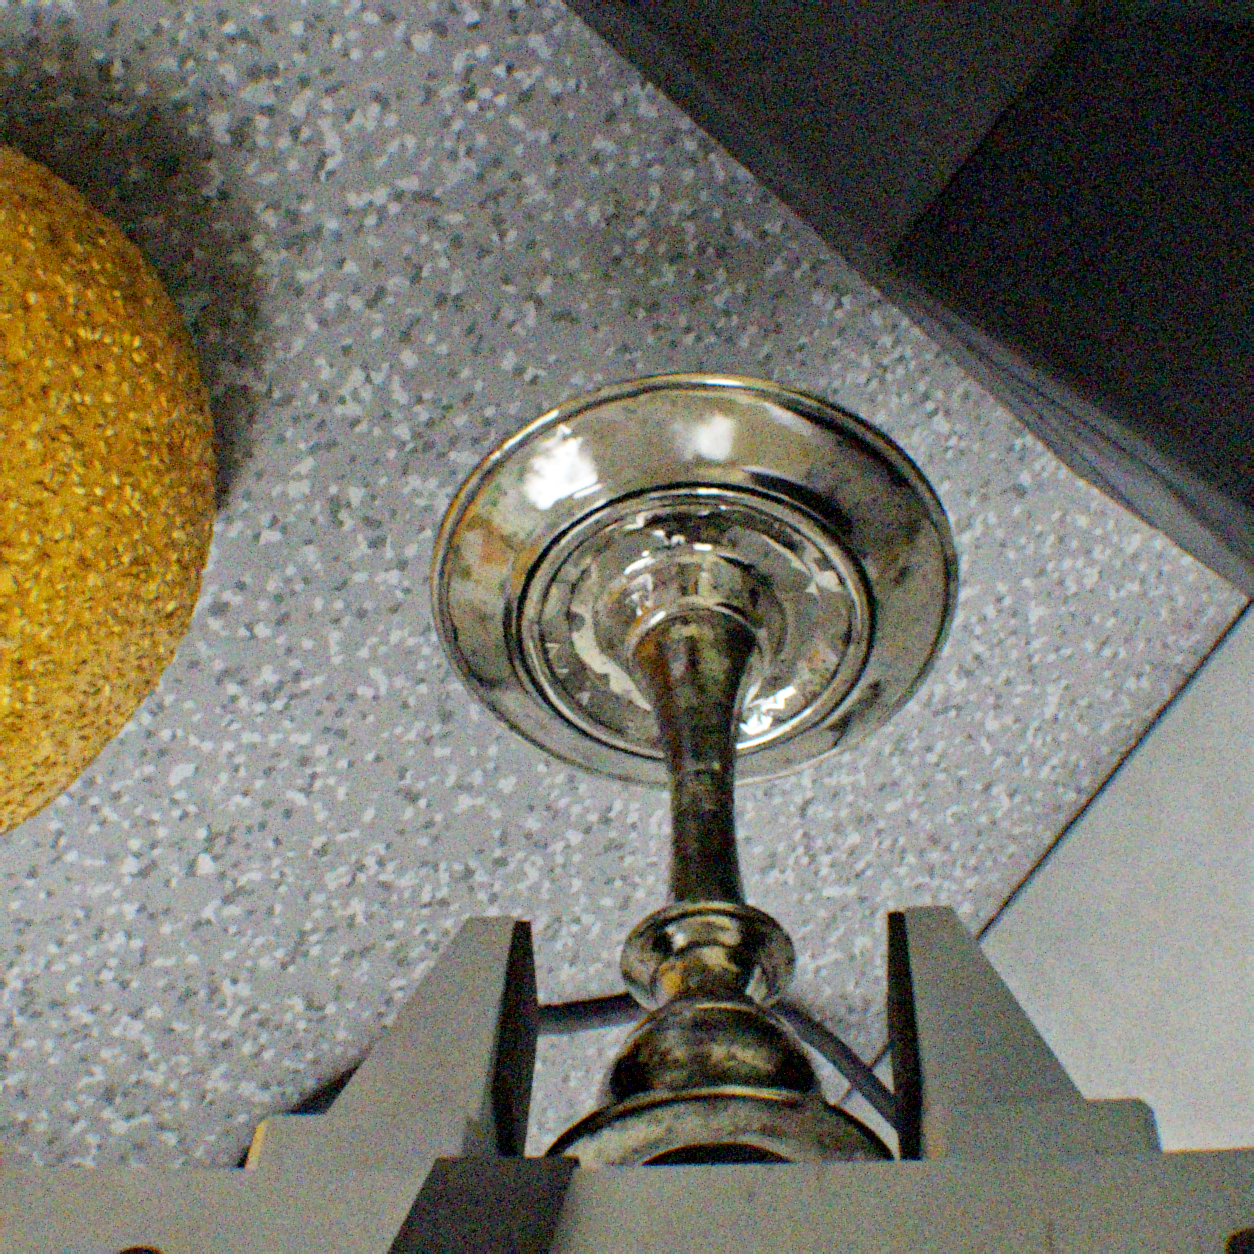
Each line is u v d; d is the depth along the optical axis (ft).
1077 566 1.804
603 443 1.099
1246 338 1.211
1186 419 1.215
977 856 1.917
